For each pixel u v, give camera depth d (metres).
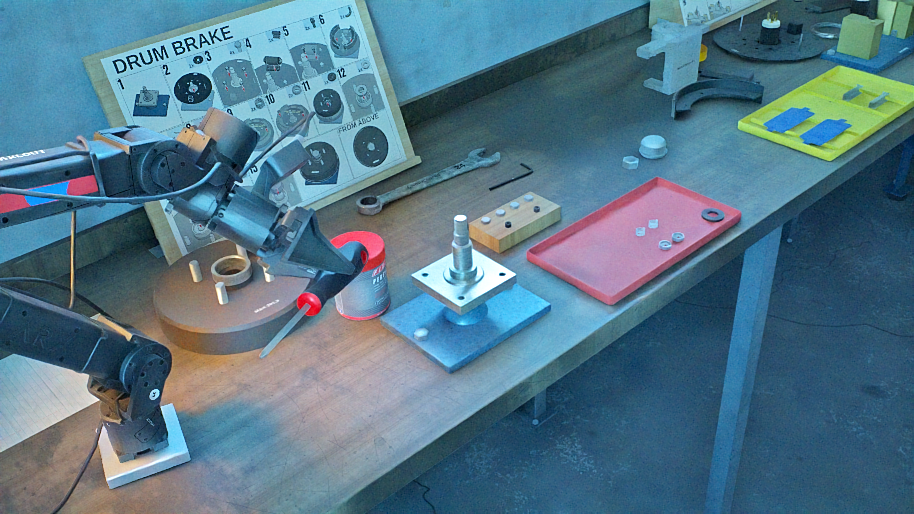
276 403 1.072
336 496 0.949
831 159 1.480
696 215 1.361
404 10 1.564
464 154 1.568
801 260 2.796
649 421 2.260
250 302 1.171
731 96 1.699
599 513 2.032
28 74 1.188
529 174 1.494
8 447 1.033
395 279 1.269
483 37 1.718
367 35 1.477
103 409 0.968
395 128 1.517
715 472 1.836
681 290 1.265
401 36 1.583
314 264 0.948
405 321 1.170
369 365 1.120
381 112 1.499
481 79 1.738
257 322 1.139
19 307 0.811
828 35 1.910
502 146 1.586
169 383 1.111
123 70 1.247
